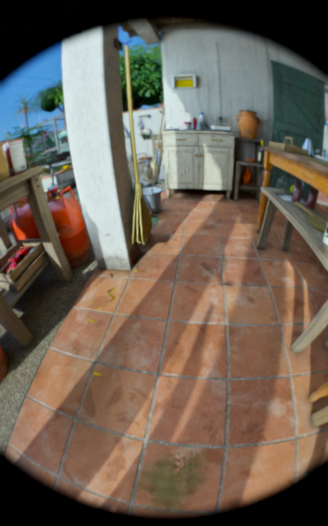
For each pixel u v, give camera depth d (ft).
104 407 1.987
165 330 2.966
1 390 1.886
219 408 1.939
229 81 5.364
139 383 2.281
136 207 3.806
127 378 2.338
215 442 1.589
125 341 2.818
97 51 1.529
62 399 2.006
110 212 3.394
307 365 2.165
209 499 0.972
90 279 4.008
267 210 3.976
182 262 4.318
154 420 1.871
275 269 3.954
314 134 5.661
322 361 2.142
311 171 2.163
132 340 2.831
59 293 3.689
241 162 6.405
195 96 6.109
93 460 1.383
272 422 1.653
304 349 2.386
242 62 4.573
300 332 2.643
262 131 6.545
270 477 1.050
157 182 9.887
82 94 2.058
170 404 2.037
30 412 1.743
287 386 1.997
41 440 1.449
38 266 3.307
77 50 1.463
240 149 7.309
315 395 1.638
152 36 3.748
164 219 6.162
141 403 2.055
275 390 1.995
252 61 4.410
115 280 3.950
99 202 3.292
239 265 4.132
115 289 3.738
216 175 6.979
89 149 2.683
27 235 3.944
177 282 3.816
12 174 2.249
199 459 1.433
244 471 1.212
